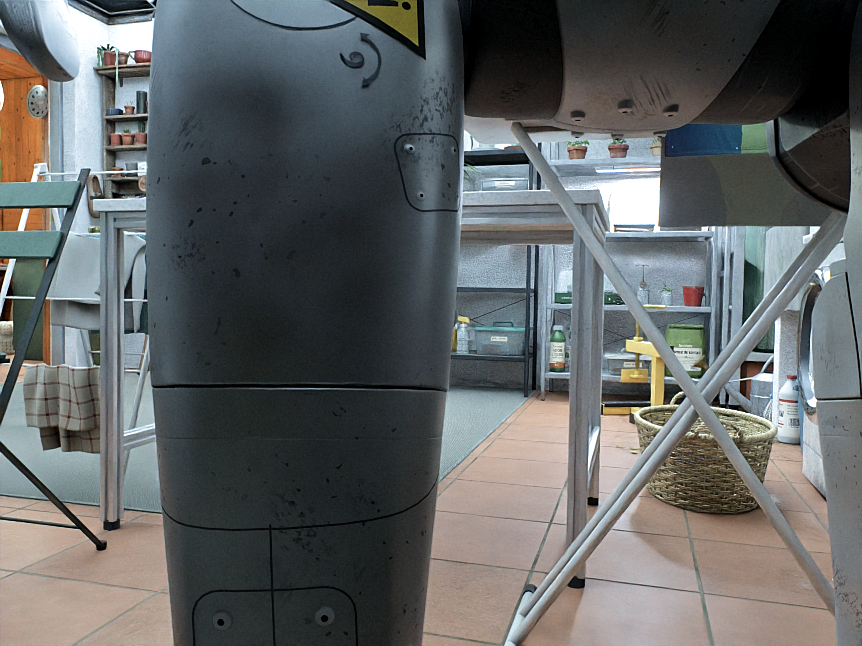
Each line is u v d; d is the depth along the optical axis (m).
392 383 0.190
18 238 1.465
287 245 0.188
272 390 0.186
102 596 1.355
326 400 0.187
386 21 0.202
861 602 0.261
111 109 4.976
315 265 0.188
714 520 1.870
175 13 0.204
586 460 1.407
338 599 0.191
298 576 0.189
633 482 1.092
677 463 1.944
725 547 1.672
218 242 0.188
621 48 0.243
